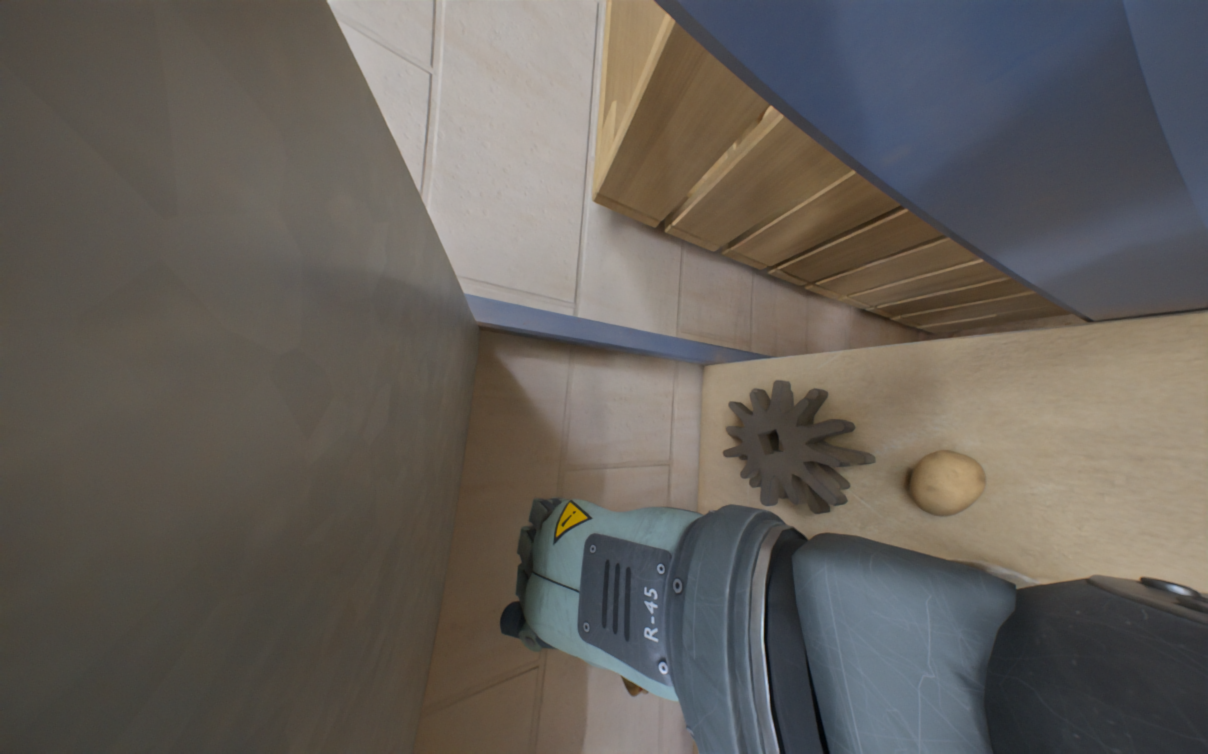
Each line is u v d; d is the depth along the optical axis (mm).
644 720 406
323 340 54
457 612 312
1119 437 169
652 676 83
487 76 356
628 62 393
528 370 357
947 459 198
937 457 202
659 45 215
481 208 343
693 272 495
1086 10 51
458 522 315
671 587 80
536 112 381
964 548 207
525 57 379
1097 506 172
